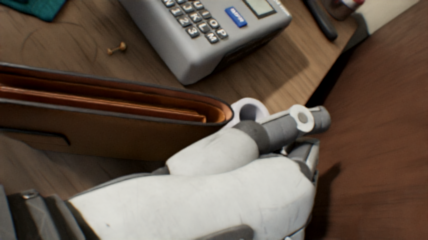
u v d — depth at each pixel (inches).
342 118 9.28
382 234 3.64
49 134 4.07
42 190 5.39
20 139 4.28
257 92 9.63
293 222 3.03
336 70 16.66
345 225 4.57
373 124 6.92
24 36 6.35
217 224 2.37
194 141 4.98
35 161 5.53
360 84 10.56
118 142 4.83
